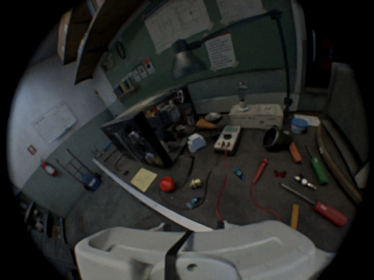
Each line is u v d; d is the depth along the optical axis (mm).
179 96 562
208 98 742
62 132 1638
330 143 223
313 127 350
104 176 2336
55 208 1409
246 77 528
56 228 1117
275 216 213
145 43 584
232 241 72
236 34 379
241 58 457
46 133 1328
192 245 73
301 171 259
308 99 411
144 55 660
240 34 371
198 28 422
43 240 547
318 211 154
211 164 429
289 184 253
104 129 536
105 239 67
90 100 2113
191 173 429
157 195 398
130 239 77
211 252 64
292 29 236
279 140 316
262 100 530
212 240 78
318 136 271
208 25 394
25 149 938
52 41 716
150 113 429
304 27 200
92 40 481
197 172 423
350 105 129
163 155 439
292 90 438
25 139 931
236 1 255
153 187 436
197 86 711
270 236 65
